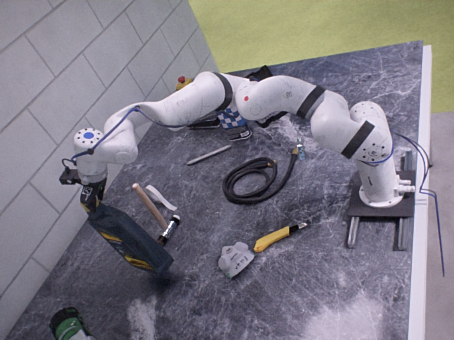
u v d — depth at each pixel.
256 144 1.695
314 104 1.022
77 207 1.792
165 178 1.756
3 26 1.535
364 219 1.236
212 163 1.711
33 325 1.418
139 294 1.345
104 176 1.114
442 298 1.717
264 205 1.429
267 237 1.302
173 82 2.460
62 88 1.754
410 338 0.955
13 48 1.566
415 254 1.100
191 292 1.274
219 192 1.564
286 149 1.603
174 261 1.393
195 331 1.171
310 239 1.255
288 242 1.277
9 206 1.520
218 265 1.312
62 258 1.621
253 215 1.414
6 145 1.522
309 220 1.309
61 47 1.761
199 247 1.398
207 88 1.000
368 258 1.138
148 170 1.847
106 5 2.007
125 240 1.199
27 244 1.576
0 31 1.524
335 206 1.312
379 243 1.159
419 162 1.320
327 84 1.821
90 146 1.017
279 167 1.542
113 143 1.030
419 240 1.125
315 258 1.200
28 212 1.586
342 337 1.010
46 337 1.357
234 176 1.582
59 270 1.576
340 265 1.154
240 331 1.120
